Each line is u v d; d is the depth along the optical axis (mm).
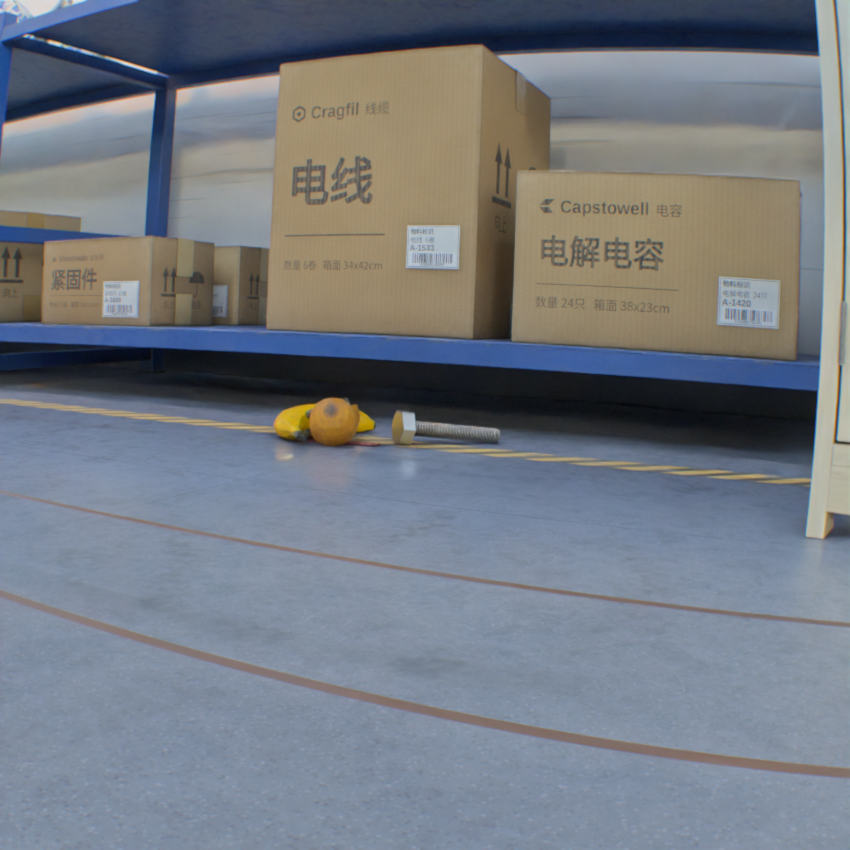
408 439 1099
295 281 1399
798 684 383
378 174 1327
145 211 2182
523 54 1767
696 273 1139
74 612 446
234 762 305
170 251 1521
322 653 419
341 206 1355
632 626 470
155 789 279
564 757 320
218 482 822
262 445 1057
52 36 1622
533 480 900
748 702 366
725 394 1665
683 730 341
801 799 278
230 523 668
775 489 885
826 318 657
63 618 436
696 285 1141
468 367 1868
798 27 1418
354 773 304
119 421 1214
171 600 481
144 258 1480
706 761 313
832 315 654
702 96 1632
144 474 841
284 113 1383
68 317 1552
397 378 1933
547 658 423
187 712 343
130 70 1901
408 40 1748
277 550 600
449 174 1283
